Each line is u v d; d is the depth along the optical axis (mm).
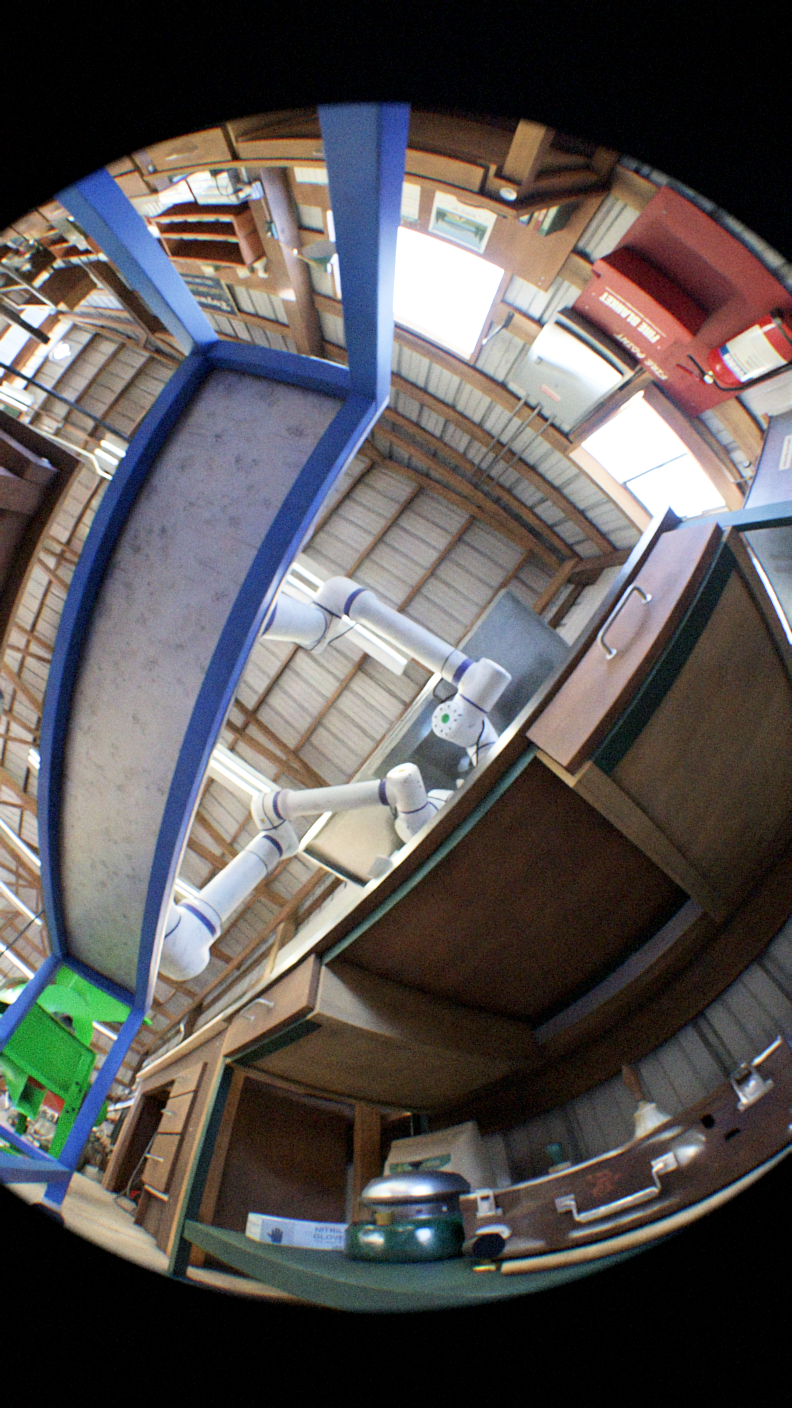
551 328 790
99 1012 866
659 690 397
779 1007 276
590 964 729
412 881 610
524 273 635
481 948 691
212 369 347
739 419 598
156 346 2777
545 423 1510
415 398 2022
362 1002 606
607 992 668
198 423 369
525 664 1515
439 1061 613
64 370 2439
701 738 429
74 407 237
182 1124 525
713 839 476
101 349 2561
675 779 443
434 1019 652
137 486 381
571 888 657
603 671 471
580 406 1112
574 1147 391
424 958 695
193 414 365
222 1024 933
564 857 637
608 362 791
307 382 347
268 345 2134
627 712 405
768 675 406
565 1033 664
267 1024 590
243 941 4112
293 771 3346
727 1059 301
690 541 402
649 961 632
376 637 2519
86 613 415
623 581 520
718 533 357
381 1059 604
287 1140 637
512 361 1234
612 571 2106
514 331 998
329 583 1162
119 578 416
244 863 1146
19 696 4279
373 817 1671
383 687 3563
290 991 630
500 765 590
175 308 206
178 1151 417
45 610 3987
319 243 648
